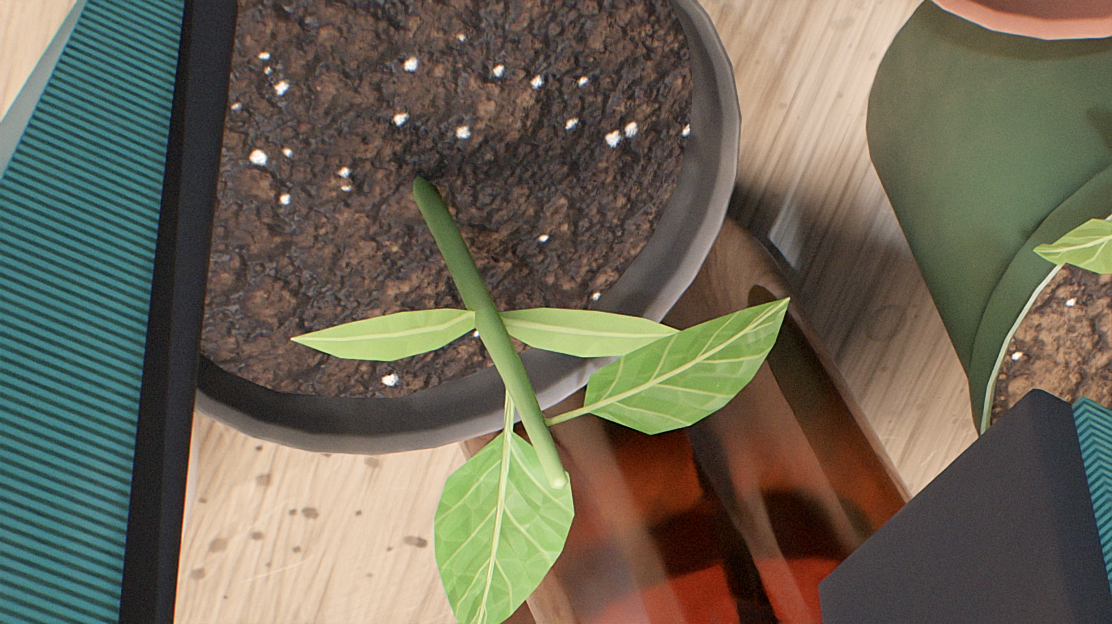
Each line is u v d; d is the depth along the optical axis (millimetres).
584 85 359
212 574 505
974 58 448
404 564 522
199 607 510
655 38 358
